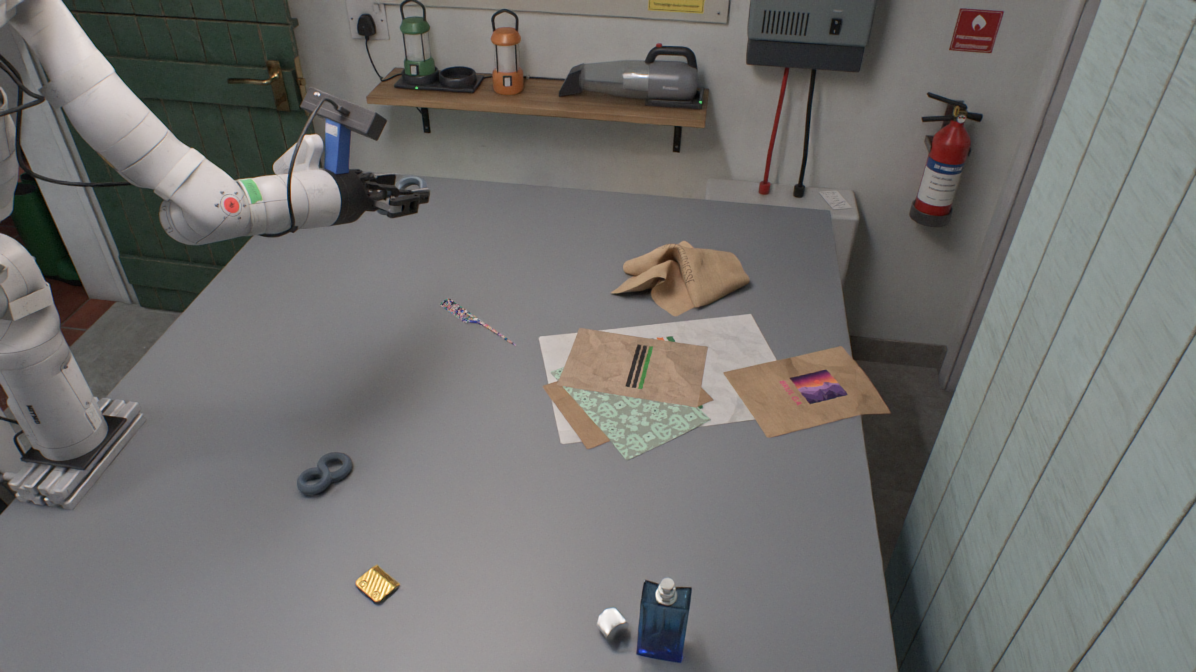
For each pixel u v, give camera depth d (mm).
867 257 2565
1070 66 2003
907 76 2204
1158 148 724
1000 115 2228
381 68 2429
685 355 1407
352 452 1223
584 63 2324
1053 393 887
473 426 1269
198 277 2815
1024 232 1012
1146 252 728
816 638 988
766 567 1069
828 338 1453
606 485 1178
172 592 1027
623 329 1464
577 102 2218
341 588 1036
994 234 2341
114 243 2854
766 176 2347
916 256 2536
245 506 1138
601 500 1156
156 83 2367
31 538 1088
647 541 1100
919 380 2727
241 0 2181
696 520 1129
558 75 2358
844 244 2336
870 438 2511
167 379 1347
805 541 1102
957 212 2424
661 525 1122
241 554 1075
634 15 2204
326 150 1049
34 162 2689
